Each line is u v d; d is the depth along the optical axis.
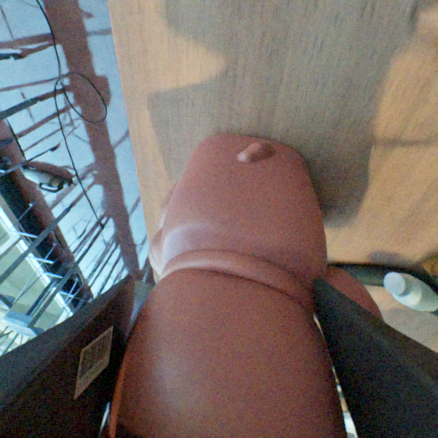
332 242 0.170
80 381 0.053
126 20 0.117
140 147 0.161
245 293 0.070
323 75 0.110
